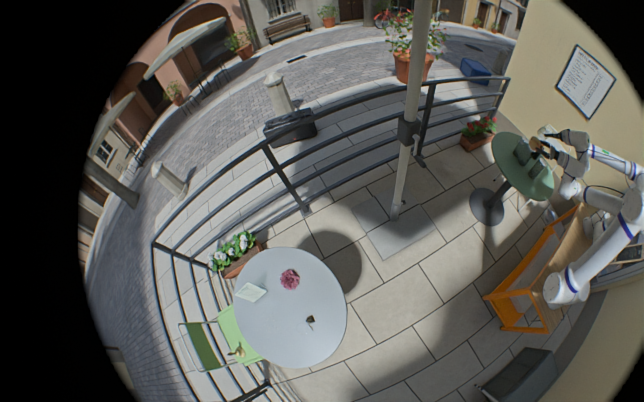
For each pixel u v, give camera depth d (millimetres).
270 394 1205
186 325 743
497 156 1126
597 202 538
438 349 1400
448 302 1536
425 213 1741
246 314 819
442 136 1927
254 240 1593
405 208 1758
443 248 1692
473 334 1425
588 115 758
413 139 838
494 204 1697
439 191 1875
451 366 1333
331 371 1343
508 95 1589
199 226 1078
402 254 1681
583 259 518
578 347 915
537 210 1808
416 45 415
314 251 1697
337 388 1282
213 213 1099
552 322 792
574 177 666
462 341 1410
